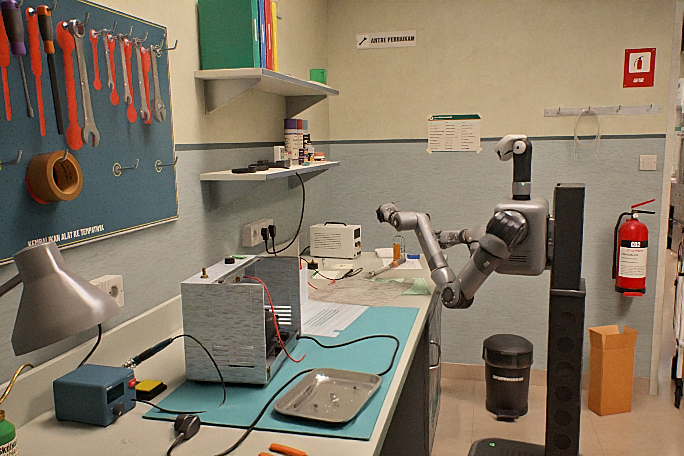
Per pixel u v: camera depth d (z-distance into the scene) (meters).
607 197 3.297
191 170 1.960
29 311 0.741
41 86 1.283
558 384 2.036
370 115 3.544
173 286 1.863
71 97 1.374
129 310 1.638
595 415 3.163
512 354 3.060
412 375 2.467
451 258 3.559
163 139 1.759
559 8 3.209
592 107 3.241
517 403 3.146
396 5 3.410
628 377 3.159
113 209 1.533
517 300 3.503
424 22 3.387
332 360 1.552
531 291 3.476
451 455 2.788
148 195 1.688
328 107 3.584
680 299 3.309
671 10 3.085
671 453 2.782
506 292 3.511
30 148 1.256
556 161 3.331
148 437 1.178
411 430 2.506
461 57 3.368
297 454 1.084
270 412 1.261
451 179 3.487
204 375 1.401
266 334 1.504
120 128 1.556
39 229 1.285
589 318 3.420
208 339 1.385
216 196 2.098
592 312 3.411
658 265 3.285
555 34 3.233
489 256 1.901
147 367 1.543
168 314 1.784
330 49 3.541
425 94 3.447
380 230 3.638
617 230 3.311
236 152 2.302
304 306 2.059
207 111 2.056
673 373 3.561
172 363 1.567
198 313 1.379
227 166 2.226
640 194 3.254
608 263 3.349
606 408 3.152
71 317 0.736
